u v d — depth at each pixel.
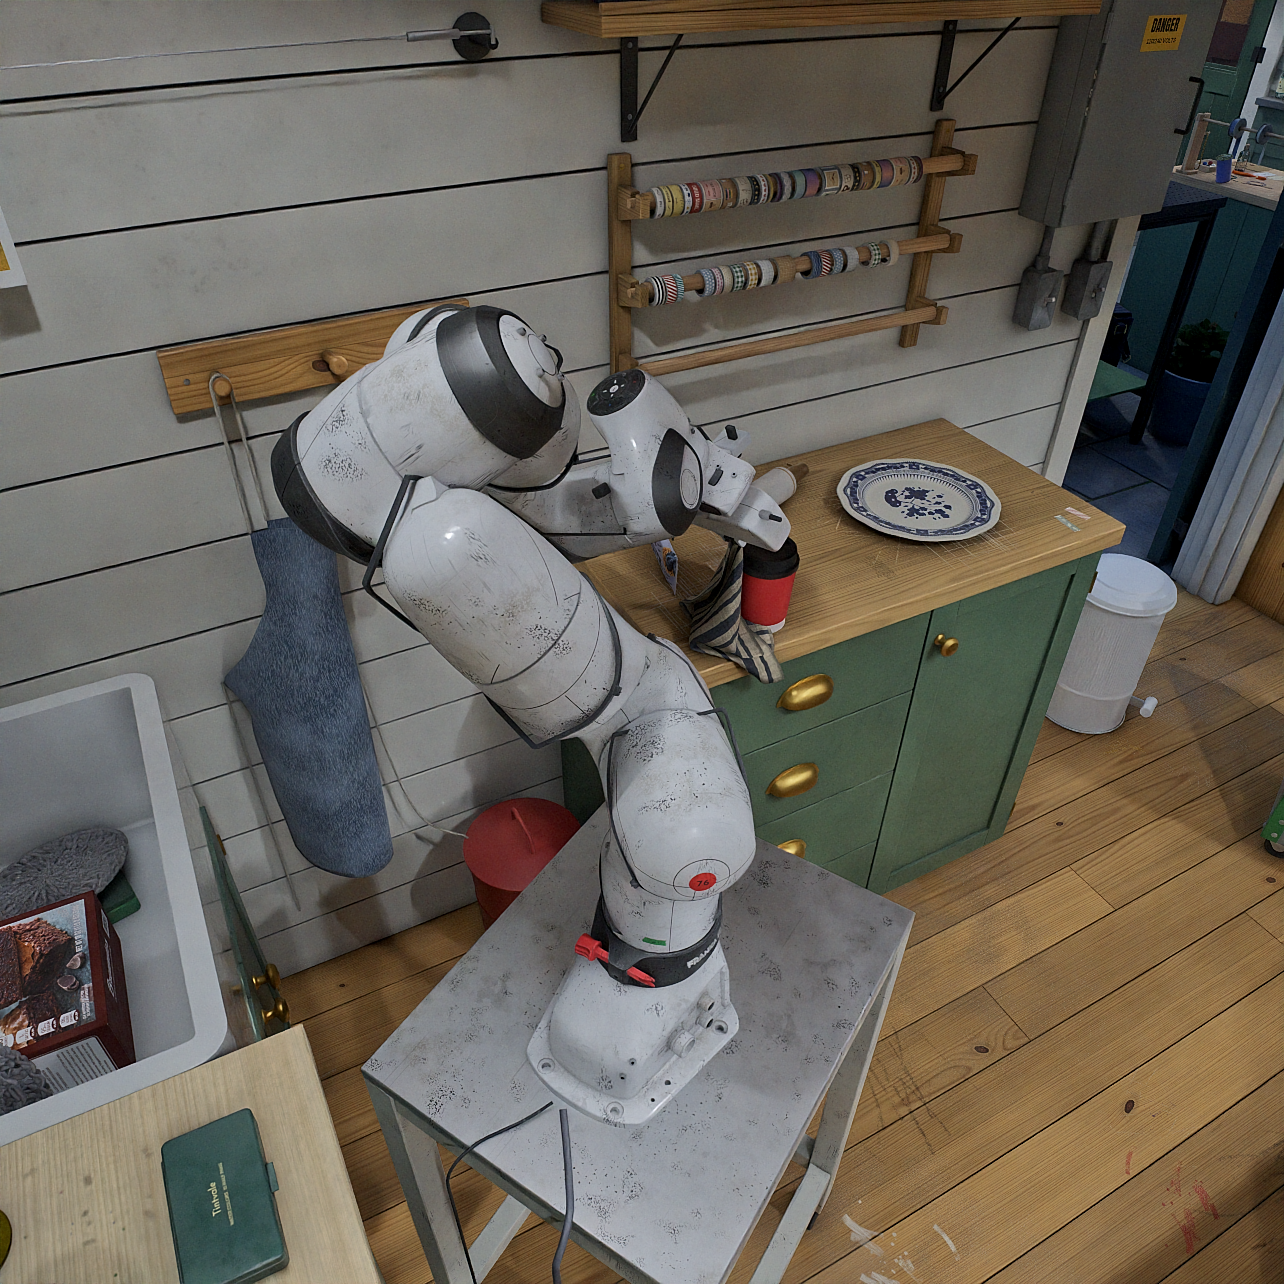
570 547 1.056
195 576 1.379
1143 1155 1.667
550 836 1.806
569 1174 0.868
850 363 1.732
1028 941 2.008
